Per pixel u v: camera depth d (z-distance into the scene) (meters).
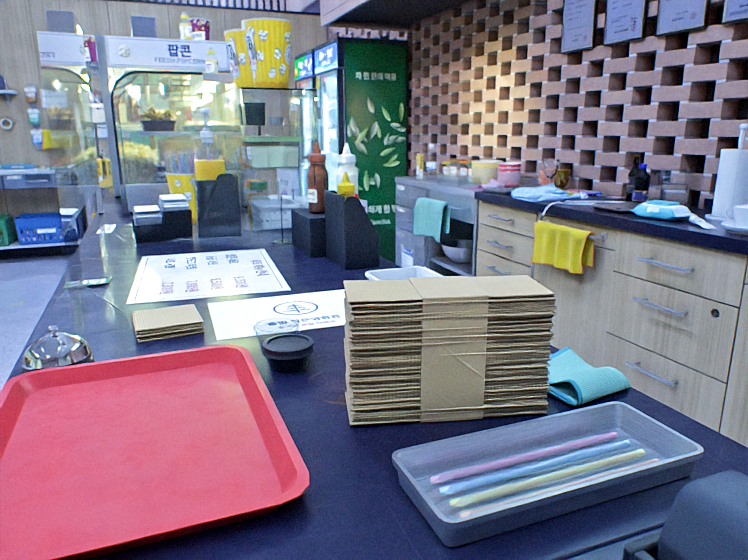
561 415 0.572
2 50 5.203
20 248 5.626
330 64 4.393
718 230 1.760
